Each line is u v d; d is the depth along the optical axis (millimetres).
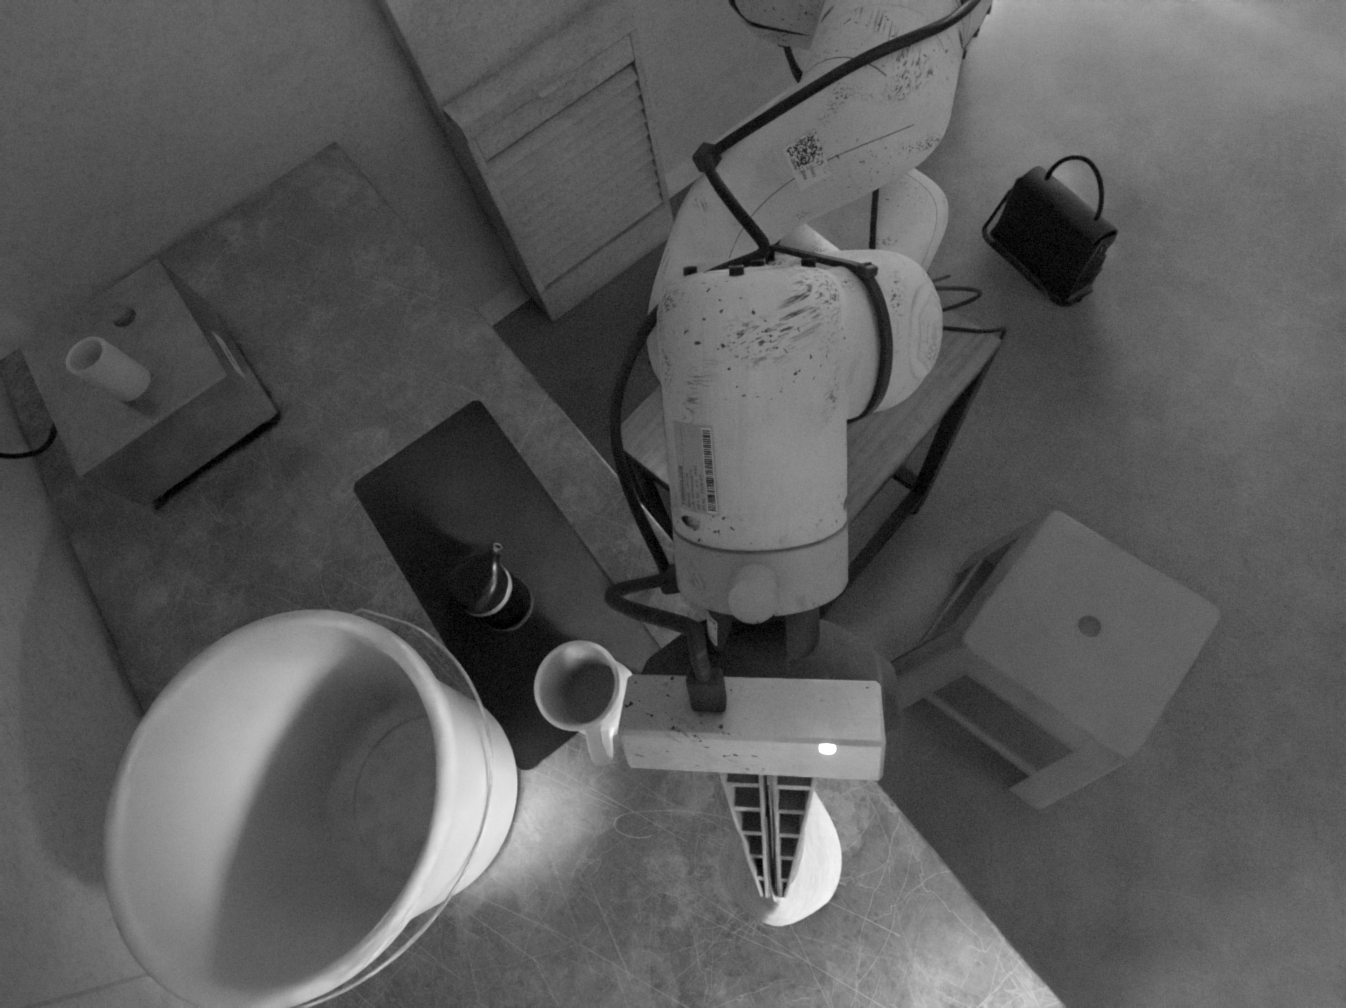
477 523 974
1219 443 1634
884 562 1638
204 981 561
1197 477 1613
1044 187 1719
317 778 841
